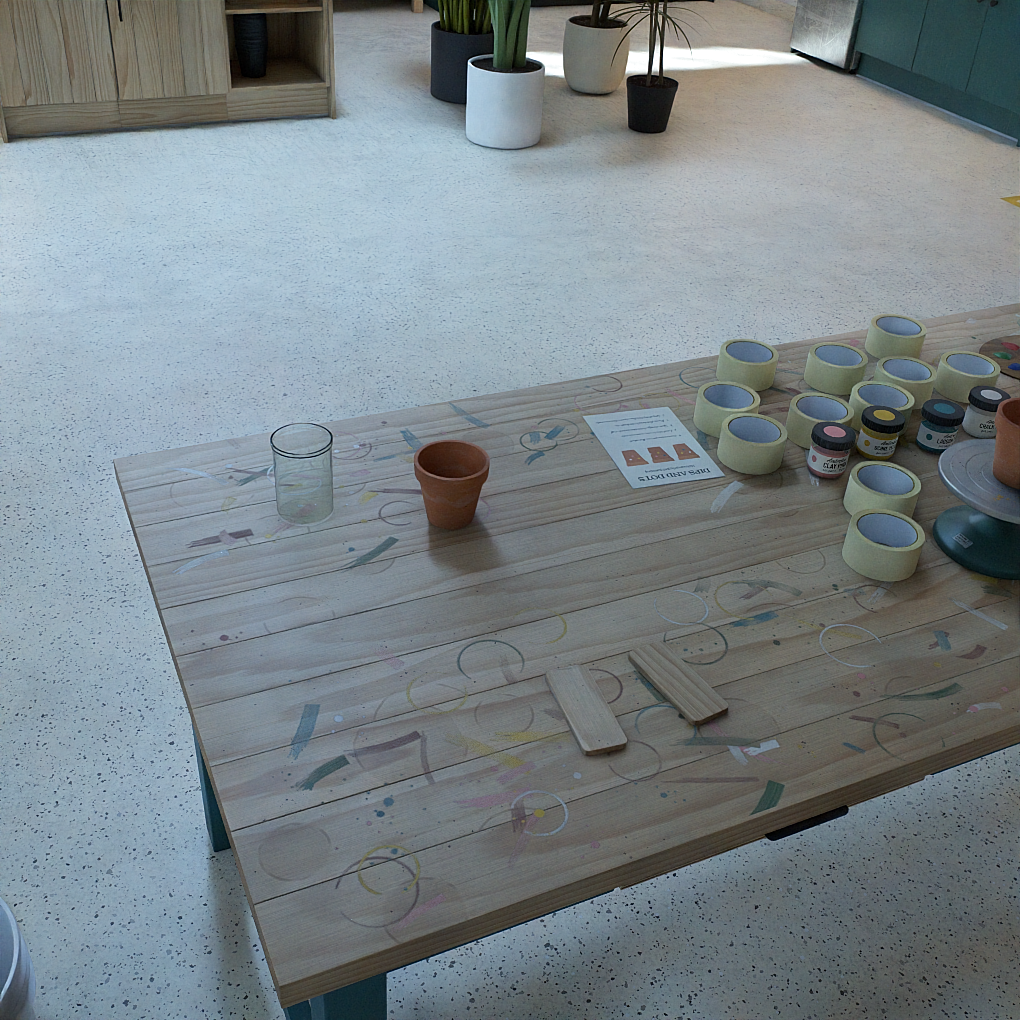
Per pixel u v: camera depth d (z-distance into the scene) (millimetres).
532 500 1625
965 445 1597
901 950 1935
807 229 4710
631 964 1885
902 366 1956
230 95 5379
